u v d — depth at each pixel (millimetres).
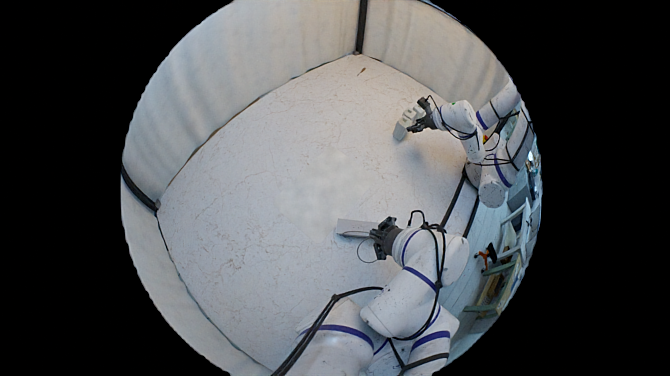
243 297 554
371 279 607
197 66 460
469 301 1211
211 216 679
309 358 168
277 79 955
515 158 319
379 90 1016
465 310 1118
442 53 755
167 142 584
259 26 537
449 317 228
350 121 890
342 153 809
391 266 626
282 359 434
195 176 753
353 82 1038
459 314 1159
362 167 784
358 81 1046
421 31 698
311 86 1009
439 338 170
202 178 750
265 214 695
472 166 726
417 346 187
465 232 657
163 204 679
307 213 701
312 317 324
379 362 234
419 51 884
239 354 377
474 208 704
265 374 314
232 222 675
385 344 273
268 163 785
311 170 773
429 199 736
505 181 403
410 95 1022
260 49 693
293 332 509
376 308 263
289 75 1020
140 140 359
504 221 1476
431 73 984
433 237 305
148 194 582
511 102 252
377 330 232
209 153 808
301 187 742
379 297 285
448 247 260
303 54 934
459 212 712
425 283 254
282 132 854
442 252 264
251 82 846
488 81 577
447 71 846
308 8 593
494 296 894
